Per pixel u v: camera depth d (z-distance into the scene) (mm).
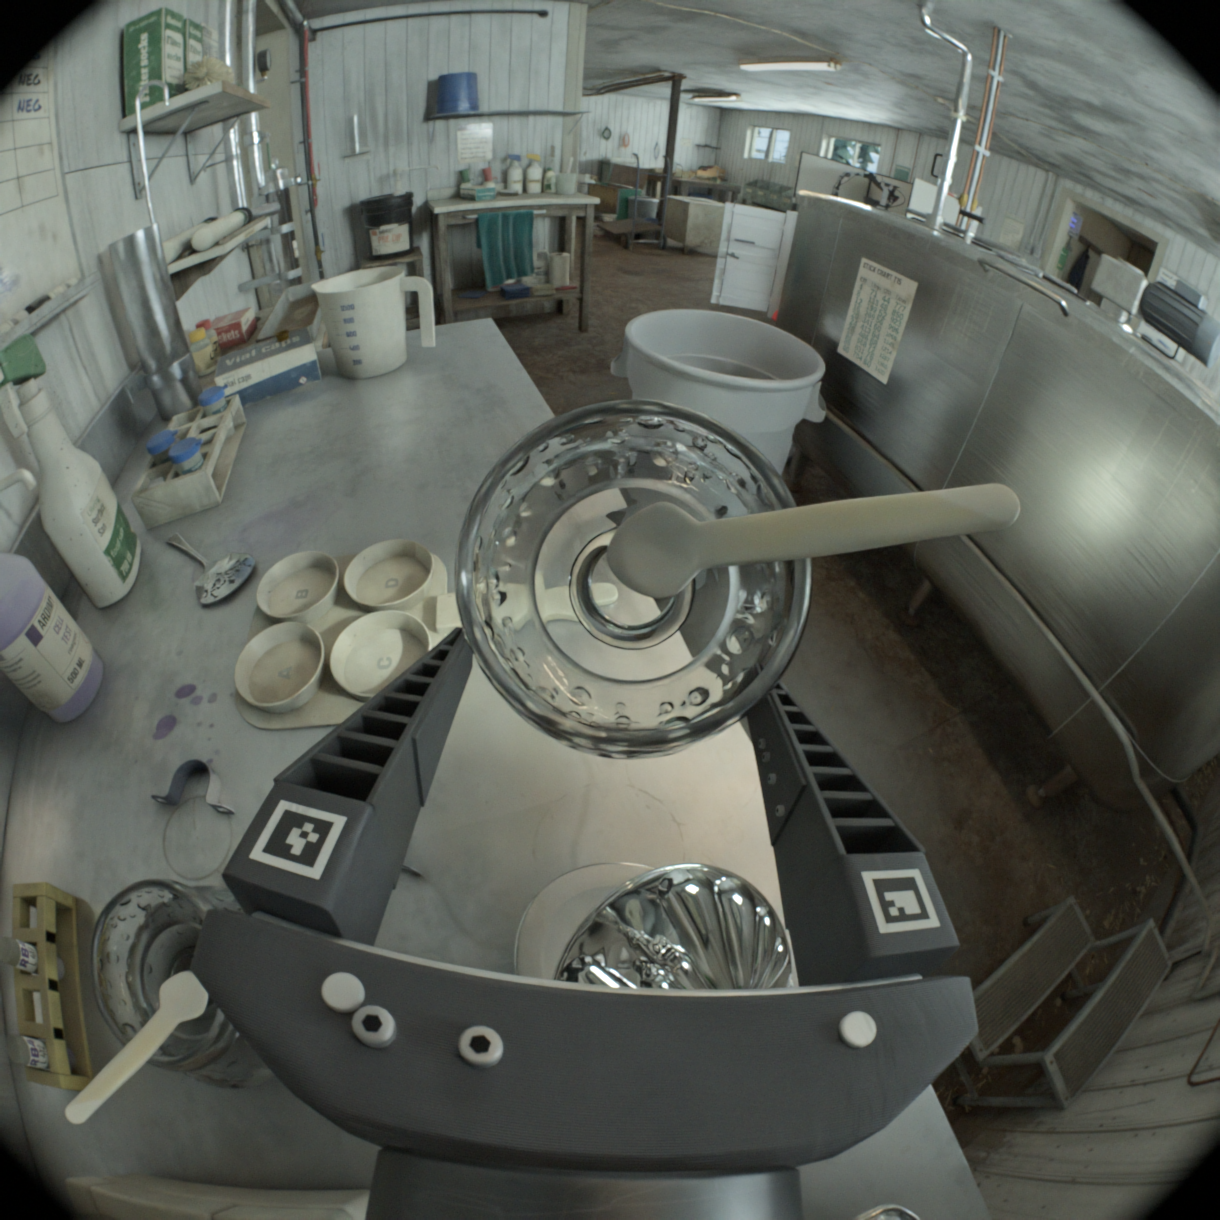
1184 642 623
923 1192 140
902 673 1512
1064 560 880
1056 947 780
